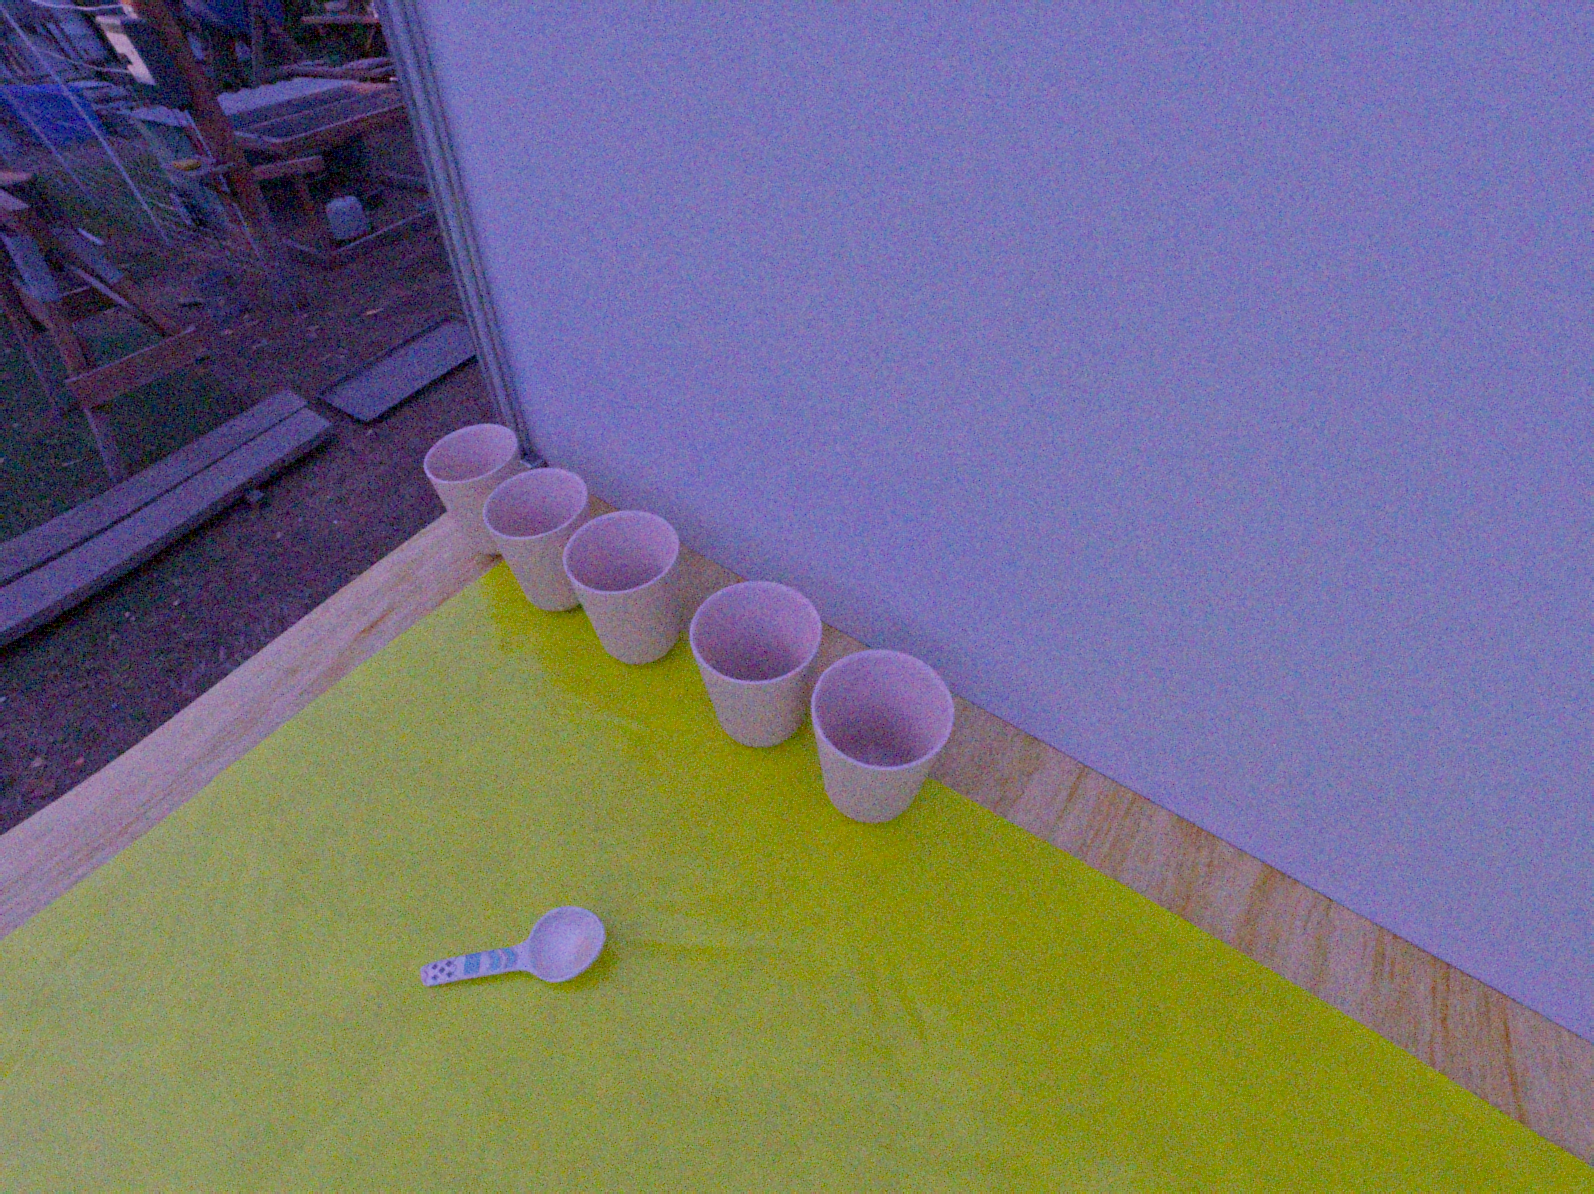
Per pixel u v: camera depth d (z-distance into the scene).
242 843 0.449
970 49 0.260
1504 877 0.322
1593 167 0.182
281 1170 0.325
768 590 0.472
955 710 0.520
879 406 0.412
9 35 6.221
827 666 0.550
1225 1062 0.348
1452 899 0.348
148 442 2.104
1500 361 0.213
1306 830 0.388
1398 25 0.186
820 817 0.466
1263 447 0.285
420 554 0.644
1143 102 0.235
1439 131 0.192
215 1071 0.355
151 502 1.783
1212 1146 0.323
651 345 0.503
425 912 0.422
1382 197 0.208
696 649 0.436
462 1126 0.339
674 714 0.523
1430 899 0.357
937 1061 0.361
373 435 2.044
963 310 0.341
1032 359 0.334
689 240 0.421
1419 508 0.255
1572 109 0.178
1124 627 0.394
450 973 0.389
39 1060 0.361
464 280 0.566
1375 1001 0.364
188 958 0.396
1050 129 0.262
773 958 0.405
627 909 0.426
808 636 0.466
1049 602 0.420
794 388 0.445
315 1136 0.335
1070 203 0.277
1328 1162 0.317
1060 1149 0.326
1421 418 0.237
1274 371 0.264
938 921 0.416
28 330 2.098
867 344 0.390
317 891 0.427
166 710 1.383
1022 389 0.347
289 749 0.502
